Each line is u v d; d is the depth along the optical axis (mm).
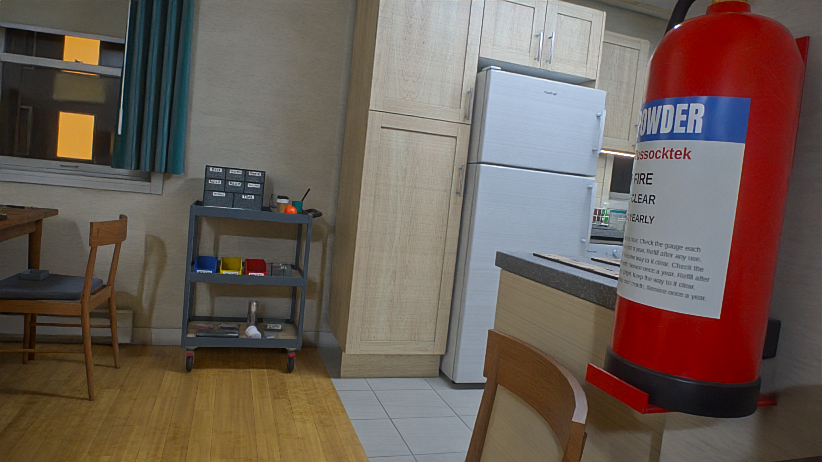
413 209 2838
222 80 3037
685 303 497
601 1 3691
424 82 2784
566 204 2944
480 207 2790
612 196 4110
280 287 3259
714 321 489
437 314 2937
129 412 2203
